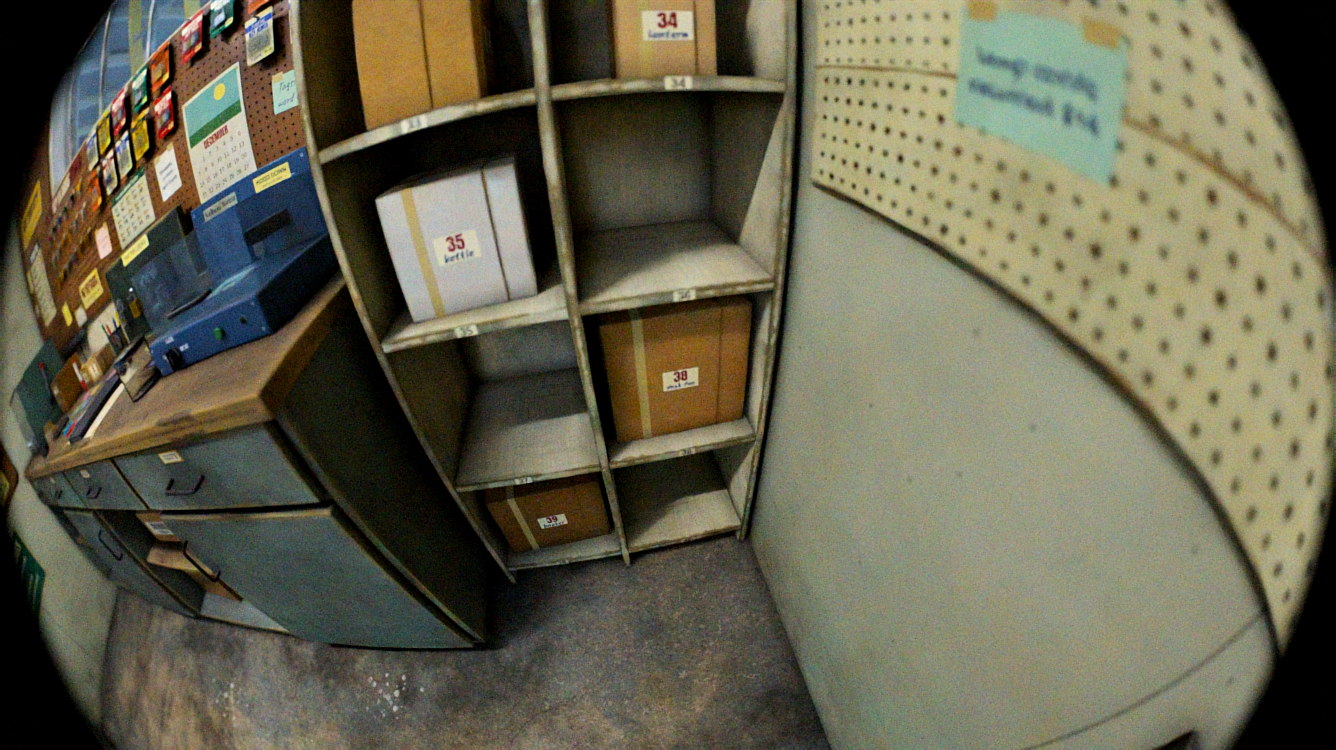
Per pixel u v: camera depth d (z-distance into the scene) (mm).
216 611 703
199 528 423
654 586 1085
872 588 546
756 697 820
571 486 957
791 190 585
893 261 423
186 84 326
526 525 998
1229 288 67
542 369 1102
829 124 444
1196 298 96
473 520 880
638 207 900
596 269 734
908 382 436
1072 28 110
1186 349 109
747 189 705
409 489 709
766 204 645
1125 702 109
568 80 696
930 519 414
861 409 544
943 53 238
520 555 1059
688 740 744
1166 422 128
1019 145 207
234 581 535
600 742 740
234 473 383
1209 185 63
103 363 457
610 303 640
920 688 409
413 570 637
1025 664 243
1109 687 134
